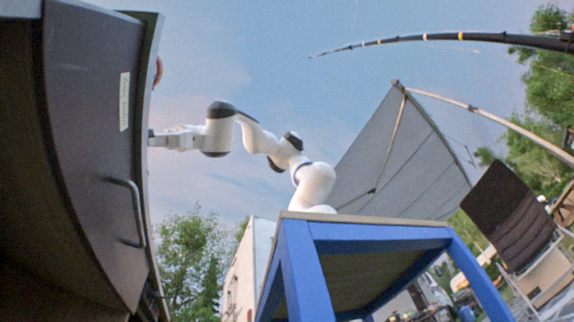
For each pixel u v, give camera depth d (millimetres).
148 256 387
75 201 116
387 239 202
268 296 271
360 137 1770
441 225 252
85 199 132
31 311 162
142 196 275
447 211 2722
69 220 121
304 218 208
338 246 197
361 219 223
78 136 100
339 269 293
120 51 106
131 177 232
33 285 195
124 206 228
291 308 141
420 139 1670
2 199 84
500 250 633
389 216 2832
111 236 201
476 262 182
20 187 83
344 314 469
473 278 175
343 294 377
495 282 1433
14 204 93
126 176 215
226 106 476
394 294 371
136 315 681
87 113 102
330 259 268
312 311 124
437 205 2588
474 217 834
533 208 414
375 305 433
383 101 1421
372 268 309
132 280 297
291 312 140
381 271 325
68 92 72
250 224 2832
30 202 97
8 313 118
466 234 5225
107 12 65
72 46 54
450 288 35125
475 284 168
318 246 193
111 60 101
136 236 297
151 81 176
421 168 1991
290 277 153
